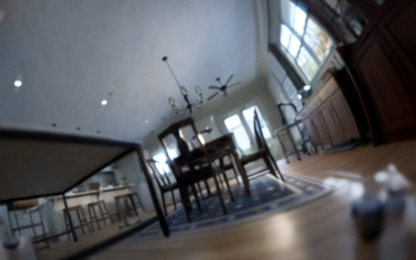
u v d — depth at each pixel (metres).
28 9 0.955
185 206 1.503
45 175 1.351
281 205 0.867
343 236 0.249
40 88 2.431
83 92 3.081
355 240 0.182
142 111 4.772
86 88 3.000
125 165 8.066
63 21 1.427
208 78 3.923
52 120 3.540
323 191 0.652
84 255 0.669
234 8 1.730
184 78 3.700
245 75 4.078
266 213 0.874
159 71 3.217
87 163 1.466
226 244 0.731
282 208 0.811
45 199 4.866
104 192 4.144
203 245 0.839
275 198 1.071
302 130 2.836
